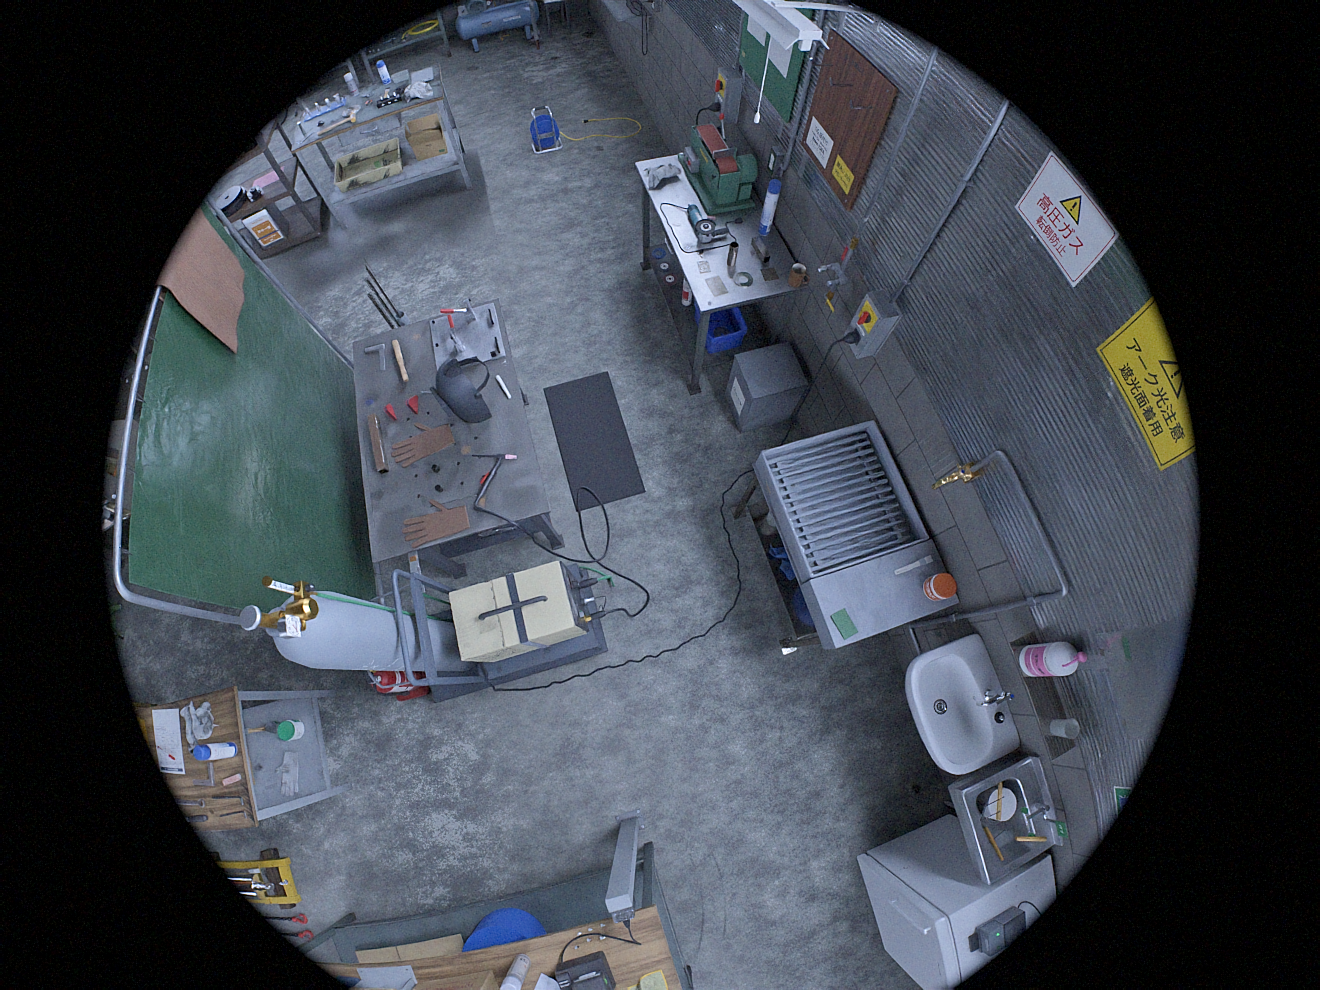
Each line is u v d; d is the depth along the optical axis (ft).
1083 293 3.660
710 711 8.719
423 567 9.505
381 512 6.984
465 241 12.042
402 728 8.603
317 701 8.147
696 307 9.940
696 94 10.036
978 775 5.932
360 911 7.596
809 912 7.680
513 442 7.310
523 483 7.113
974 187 4.399
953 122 4.268
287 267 11.963
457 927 6.980
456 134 12.249
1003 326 4.700
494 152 13.140
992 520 5.690
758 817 8.179
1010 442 5.084
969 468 5.728
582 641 7.684
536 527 9.017
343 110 10.051
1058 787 5.344
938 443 6.312
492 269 11.732
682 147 12.001
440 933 6.939
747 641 9.084
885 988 7.181
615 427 10.396
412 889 7.763
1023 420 4.817
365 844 7.972
